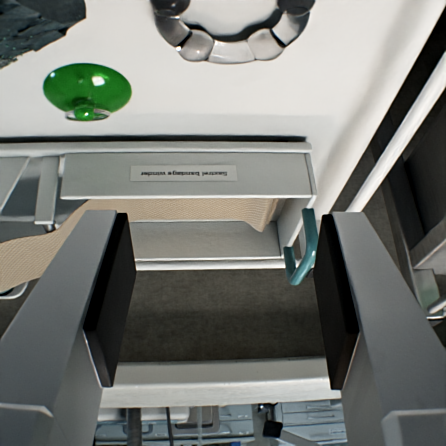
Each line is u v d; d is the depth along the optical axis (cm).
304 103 36.0
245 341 56.9
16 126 36.3
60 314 8.0
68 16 23.6
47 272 8.8
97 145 37.4
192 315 57.9
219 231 48.2
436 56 82.4
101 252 9.3
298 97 35.4
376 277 8.7
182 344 56.2
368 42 30.7
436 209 51.2
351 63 32.4
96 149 37.3
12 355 7.2
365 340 7.6
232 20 28.7
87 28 28.5
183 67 32.1
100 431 402.5
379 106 36.6
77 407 7.6
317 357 53.8
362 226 9.9
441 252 47.7
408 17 28.8
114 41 29.6
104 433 402.0
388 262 9.0
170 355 55.5
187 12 28.0
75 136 38.0
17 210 44.6
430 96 28.4
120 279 9.8
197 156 37.9
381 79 33.9
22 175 39.6
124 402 60.8
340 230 9.8
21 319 7.9
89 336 8.1
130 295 10.8
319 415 421.2
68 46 29.7
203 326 57.4
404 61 32.3
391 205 55.8
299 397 64.4
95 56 30.7
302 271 40.3
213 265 50.6
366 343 7.5
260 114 36.9
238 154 38.3
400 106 75.8
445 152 49.0
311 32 29.8
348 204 66.6
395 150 33.4
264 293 59.8
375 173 36.3
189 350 55.9
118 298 9.6
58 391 6.7
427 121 74.9
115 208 41.8
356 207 40.6
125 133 38.1
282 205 46.5
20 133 37.1
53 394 6.7
